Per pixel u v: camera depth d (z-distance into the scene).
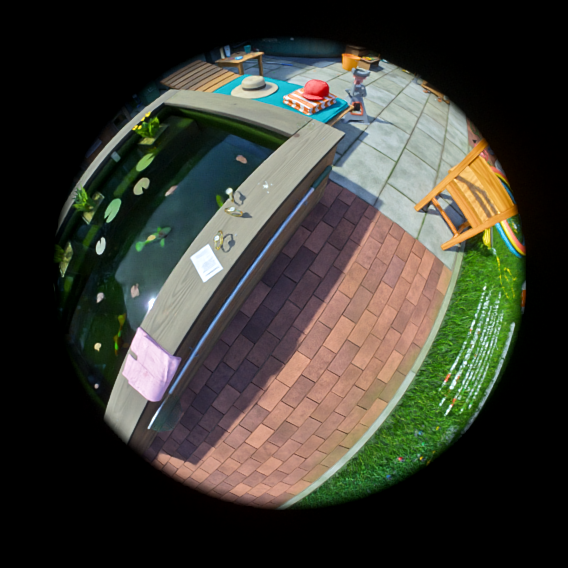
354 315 1.121
